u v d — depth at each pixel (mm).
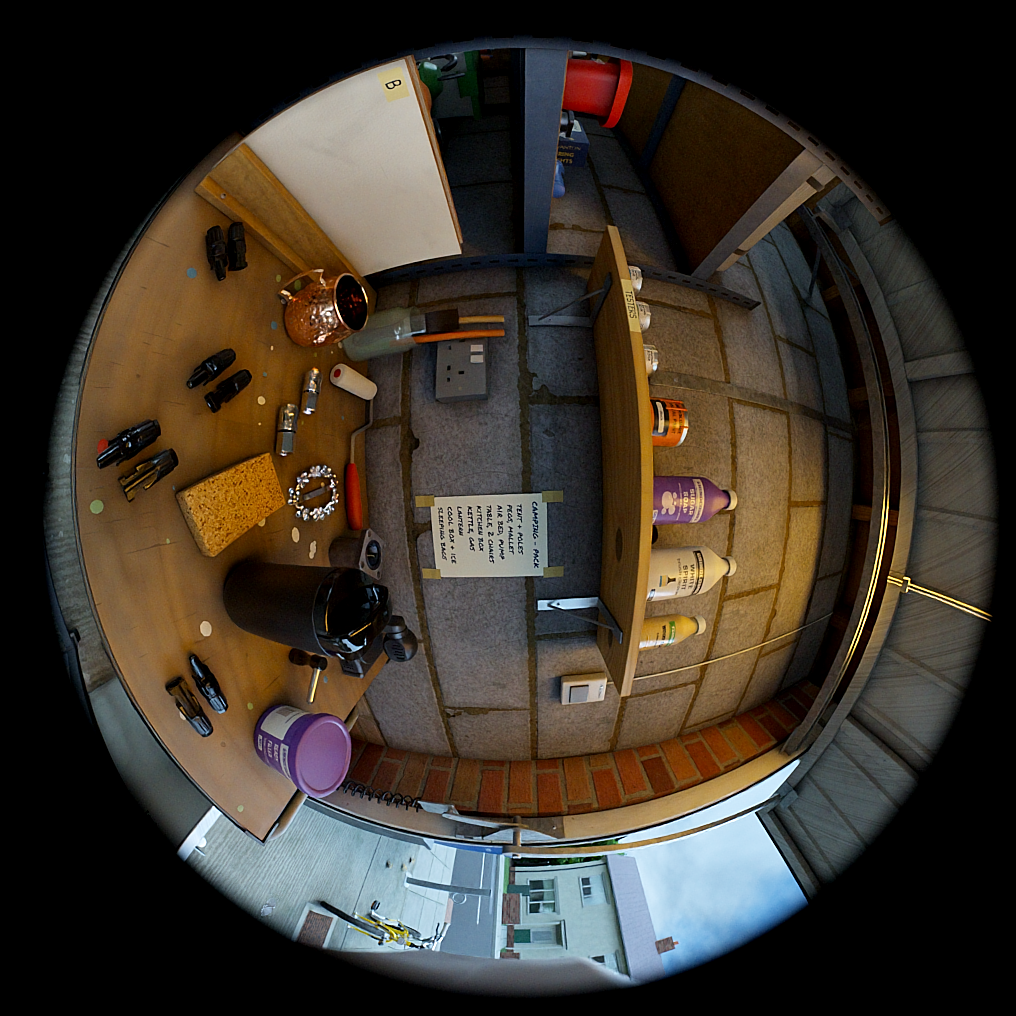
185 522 112
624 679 331
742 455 441
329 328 214
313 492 293
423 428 439
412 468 449
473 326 380
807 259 346
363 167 86
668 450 443
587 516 460
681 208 292
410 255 241
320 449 311
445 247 239
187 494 103
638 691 516
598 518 460
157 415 73
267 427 209
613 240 244
